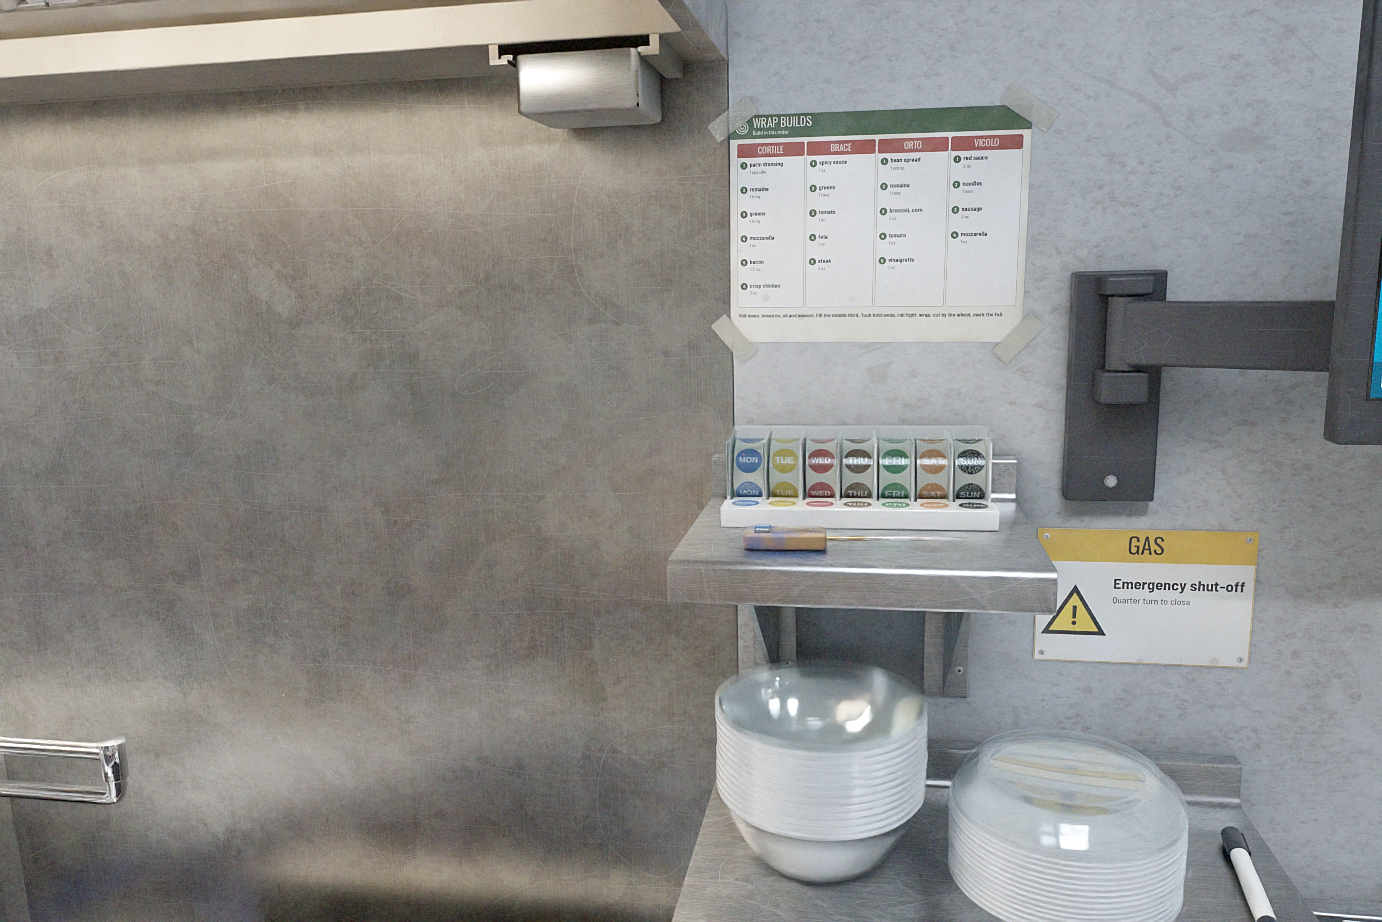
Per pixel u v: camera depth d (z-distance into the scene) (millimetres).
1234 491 970
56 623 1236
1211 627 995
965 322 983
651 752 1129
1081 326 946
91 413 1173
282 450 1139
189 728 1231
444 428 1100
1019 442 996
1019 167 949
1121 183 937
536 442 1084
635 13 859
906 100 956
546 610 1119
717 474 1033
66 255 1141
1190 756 1016
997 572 766
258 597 1180
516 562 1114
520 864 1185
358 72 987
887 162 968
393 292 1081
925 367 999
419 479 1116
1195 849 926
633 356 1048
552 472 1087
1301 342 825
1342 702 989
